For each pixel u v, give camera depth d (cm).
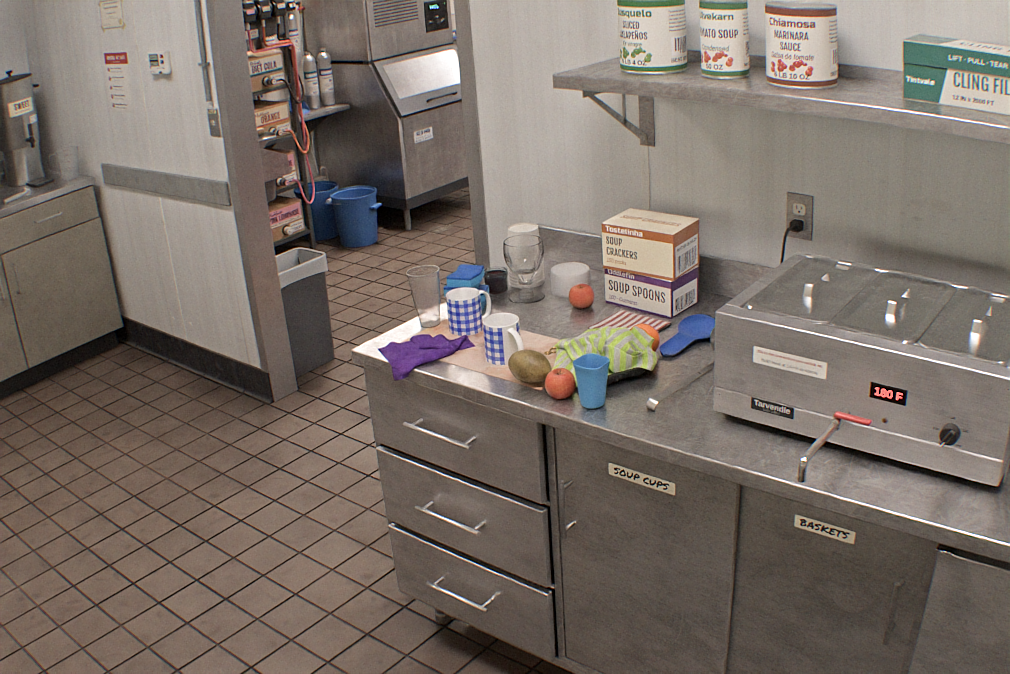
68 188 434.9
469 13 276.6
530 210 290.1
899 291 185.3
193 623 282.9
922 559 167.7
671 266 238.7
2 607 287.4
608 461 205.8
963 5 189.8
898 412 170.2
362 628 279.5
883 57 207.3
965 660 162.1
